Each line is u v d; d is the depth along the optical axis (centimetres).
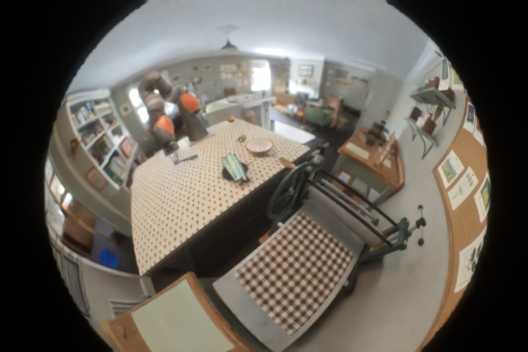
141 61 74.6
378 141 106.5
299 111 344.8
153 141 279.1
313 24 69.5
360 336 14.5
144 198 60.5
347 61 219.3
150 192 63.9
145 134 246.2
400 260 27.2
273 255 41.5
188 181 69.6
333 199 38.0
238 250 118.1
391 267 29.7
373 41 53.3
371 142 92.2
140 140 242.6
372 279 35.4
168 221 51.2
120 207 97.3
